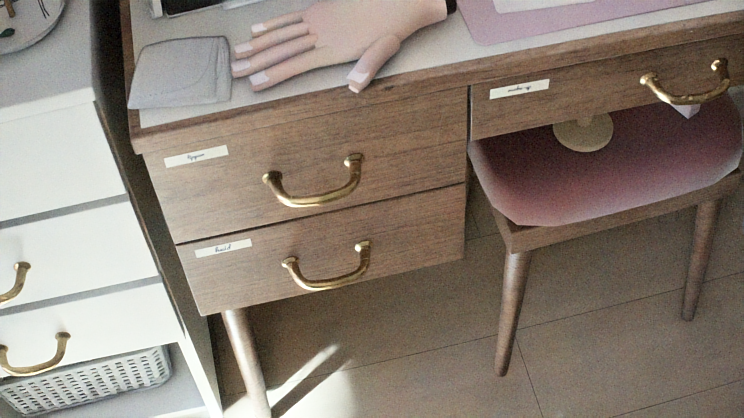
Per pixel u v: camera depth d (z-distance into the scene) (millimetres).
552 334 1673
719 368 1615
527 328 1683
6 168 1008
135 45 1035
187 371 1552
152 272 1200
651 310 1689
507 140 1322
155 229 1244
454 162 1104
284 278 1199
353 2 1008
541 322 1688
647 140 1313
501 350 1571
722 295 1698
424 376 1640
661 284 1718
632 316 1684
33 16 1007
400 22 990
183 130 966
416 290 1738
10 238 1093
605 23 1021
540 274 1744
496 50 1004
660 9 1028
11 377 1487
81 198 1071
